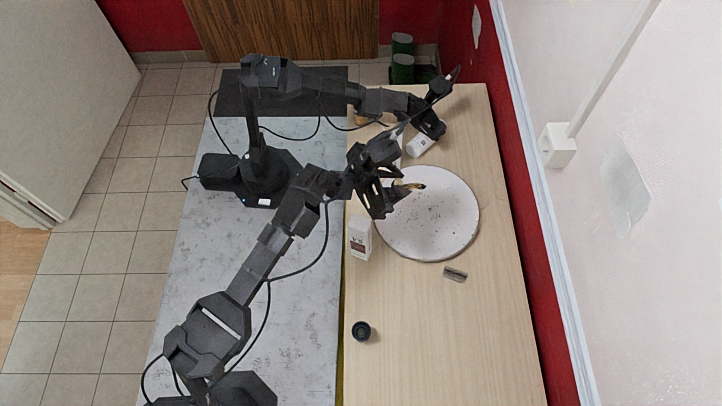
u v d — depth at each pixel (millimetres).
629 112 636
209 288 1162
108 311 1817
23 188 1769
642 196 606
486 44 1412
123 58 2296
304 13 2210
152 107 2363
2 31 1599
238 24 2268
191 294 1155
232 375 1045
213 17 2234
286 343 1087
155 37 2375
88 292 1860
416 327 994
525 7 1051
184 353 680
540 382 930
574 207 819
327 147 1378
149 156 2203
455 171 1197
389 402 919
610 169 688
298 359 1068
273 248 713
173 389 1040
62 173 1961
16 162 1717
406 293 1034
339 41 2376
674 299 546
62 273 1905
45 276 1900
